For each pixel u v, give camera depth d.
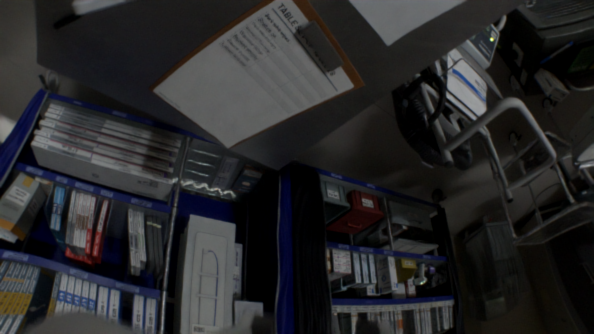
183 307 1.272
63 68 0.424
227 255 1.522
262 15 0.396
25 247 1.308
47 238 1.447
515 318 3.136
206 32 0.418
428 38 0.428
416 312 1.868
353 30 0.425
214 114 0.566
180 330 1.209
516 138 1.876
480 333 3.221
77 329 0.073
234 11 0.392
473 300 3.450
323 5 0.389
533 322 3.006
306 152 2.141
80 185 1.199
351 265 1.868
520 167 1.532
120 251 1.713
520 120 1.818
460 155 0.891
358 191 2.224
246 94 0.527
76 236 1.112
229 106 0.550
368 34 0.430
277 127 0.612
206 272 1.415
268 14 0.396
